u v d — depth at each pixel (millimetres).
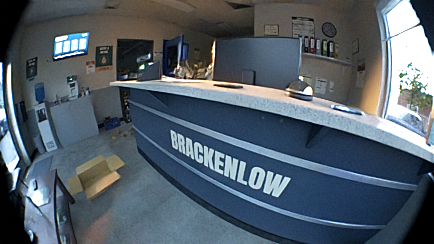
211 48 4948
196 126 745
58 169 753
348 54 1275
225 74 711
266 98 257
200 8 2306
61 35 793
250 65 605
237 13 2513
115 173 1000
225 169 711
